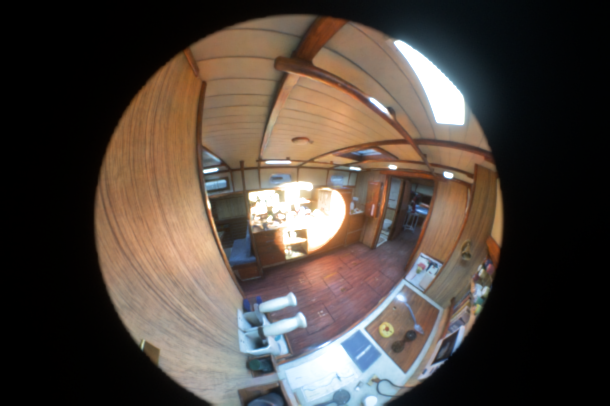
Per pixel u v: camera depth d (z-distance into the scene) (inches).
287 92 7.88
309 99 10.17
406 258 75.12
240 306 11.48
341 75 5.35
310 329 38.83
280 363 11.61
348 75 5.15
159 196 3.10
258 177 68.49
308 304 52.24
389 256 82.33
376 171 79.57
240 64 3.60
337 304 50.64
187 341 2.03
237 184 64.93
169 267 3.18
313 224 78.52
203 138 16.63
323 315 47.31
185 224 5.33
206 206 8.64
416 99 4.44
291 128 20.22
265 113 13.33
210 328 4.22
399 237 110.39
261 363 5.18
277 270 77.83
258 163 53.73
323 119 15.79
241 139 23.16
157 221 2.93
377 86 5.42
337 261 85.16
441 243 38.23
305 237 85.43
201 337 3.03
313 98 9.89
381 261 78.34
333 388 6.34
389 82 4.23
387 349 10.90
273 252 72.46
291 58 3.34
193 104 4.21
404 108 6.90
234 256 63.16
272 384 3.05
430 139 10.32
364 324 18.46
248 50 2.39
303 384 7.69
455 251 12.64
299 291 60.83
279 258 76.12
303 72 4.34
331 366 10.76
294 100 10.45
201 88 4.16
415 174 49.23
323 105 11.38
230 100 8.34
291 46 2.58
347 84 5.33
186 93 2.87
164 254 3.07
